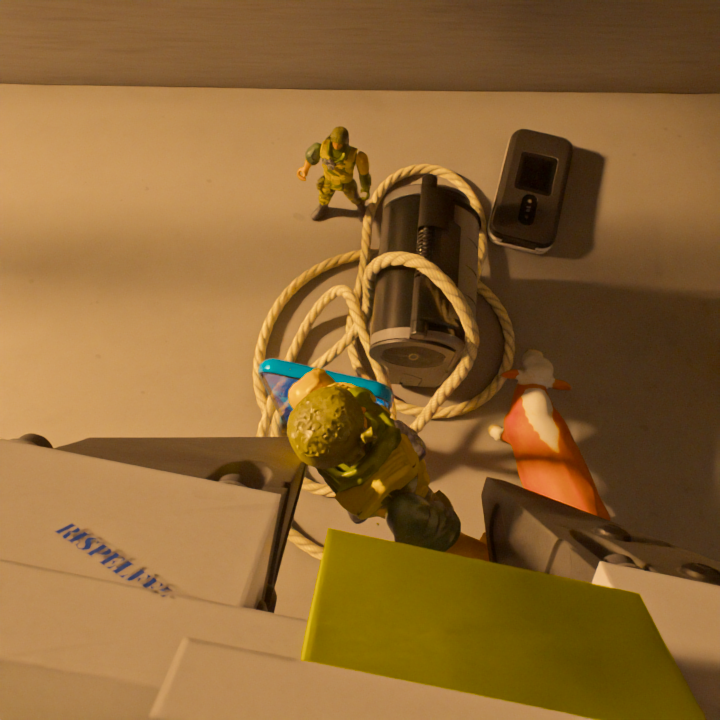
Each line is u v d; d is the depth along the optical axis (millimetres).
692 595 76
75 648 51
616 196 532
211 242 508
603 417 470
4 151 531
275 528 82
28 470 73
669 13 486
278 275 501
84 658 50
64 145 534
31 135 537
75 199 518
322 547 435
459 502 447
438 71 540
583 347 487
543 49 518
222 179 528
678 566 92
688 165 544
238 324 486
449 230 370
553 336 490
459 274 368
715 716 58
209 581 62
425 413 414
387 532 439
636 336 491
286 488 89
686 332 494
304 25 493
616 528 104
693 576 87
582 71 542
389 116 553
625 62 532
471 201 520
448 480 452
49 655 50
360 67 535
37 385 467
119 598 57
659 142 551
